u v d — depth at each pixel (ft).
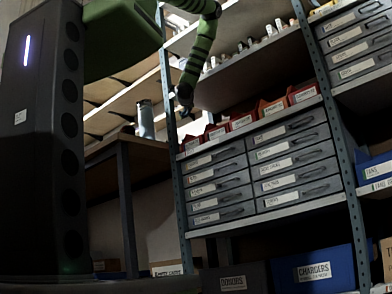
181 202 5.434
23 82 2.981
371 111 4.566
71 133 2.874
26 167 2.693
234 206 4.821
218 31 5.956
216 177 5.112
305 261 4.024
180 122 7.511
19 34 3.238
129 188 5.267
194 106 6.345
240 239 5.961
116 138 5.341
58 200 2.550
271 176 4.535
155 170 7.101
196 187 5.341
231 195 4.763
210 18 4.952
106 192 8.364
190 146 5.602
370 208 4.525
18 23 3.325
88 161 6.043
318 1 5.309
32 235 2.503
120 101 7.760
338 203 3.861
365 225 4.533
